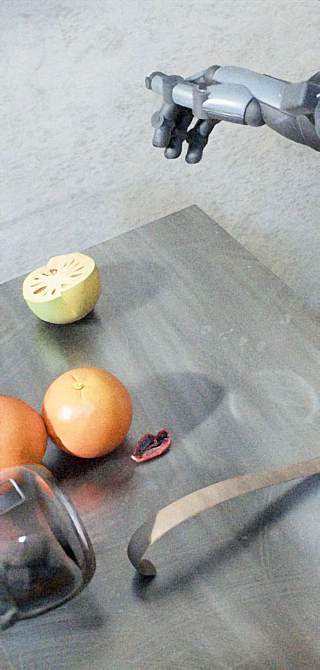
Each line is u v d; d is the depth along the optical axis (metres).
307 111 0.594
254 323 0.879
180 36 0.991
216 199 1.182
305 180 1.258
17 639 0.651
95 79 0.964
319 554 0.691
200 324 0.881
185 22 0.984
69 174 1.023
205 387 0.820
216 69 0.731
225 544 0.701
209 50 1.025
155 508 0.728
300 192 1.268
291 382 0.820
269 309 0.892
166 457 0.764
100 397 0.721
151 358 0.850
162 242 0.976
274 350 0.851
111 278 0.936
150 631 0.651
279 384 0.819
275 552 0.694
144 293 0.917
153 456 0.762
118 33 0.945
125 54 0.966
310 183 1.268
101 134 1.013
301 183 1.257
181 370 0.837
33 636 0.652
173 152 0.792
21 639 0.651
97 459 0.766
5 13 0.862
